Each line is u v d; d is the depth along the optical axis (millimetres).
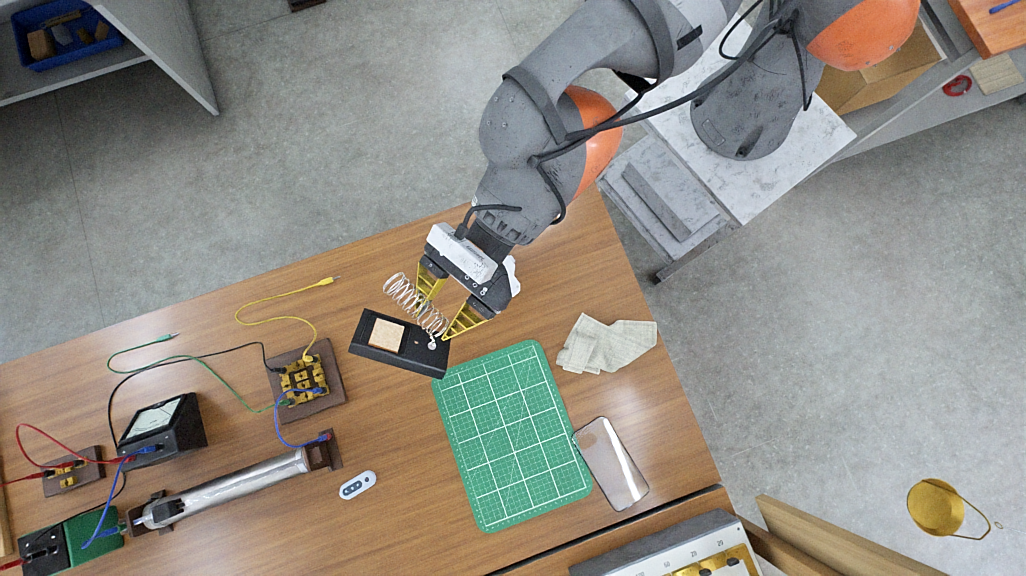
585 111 520
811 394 1651
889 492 1593
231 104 1859
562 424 859
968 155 1806
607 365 875
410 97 1861
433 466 850
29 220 1778
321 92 1866
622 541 826
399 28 1915
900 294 1712
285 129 1839
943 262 1733
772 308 1705
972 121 1831
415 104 1855
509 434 856
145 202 1788
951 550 1560
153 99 1864
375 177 1802
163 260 1748
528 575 817
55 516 838
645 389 872
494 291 609
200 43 1907
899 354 1674
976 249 1741
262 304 904
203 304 904
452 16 1924
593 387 873
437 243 570
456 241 559
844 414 1639
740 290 1718
